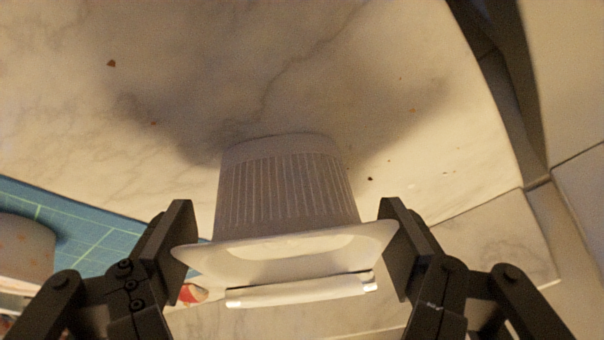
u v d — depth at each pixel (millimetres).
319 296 131
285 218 92
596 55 89
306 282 134
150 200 151
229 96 97
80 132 100
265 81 94
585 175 158
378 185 165
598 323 138
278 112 107
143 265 78
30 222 150
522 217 188
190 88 92
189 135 111
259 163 107
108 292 63
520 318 56
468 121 123
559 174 173
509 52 119
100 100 89
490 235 203
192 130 109
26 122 90
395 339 250
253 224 92
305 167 104
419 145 135
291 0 71
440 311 55
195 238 114
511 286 65
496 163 161
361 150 134
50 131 96
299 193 98
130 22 68
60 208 144
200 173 135
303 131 118
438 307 57
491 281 69
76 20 64
